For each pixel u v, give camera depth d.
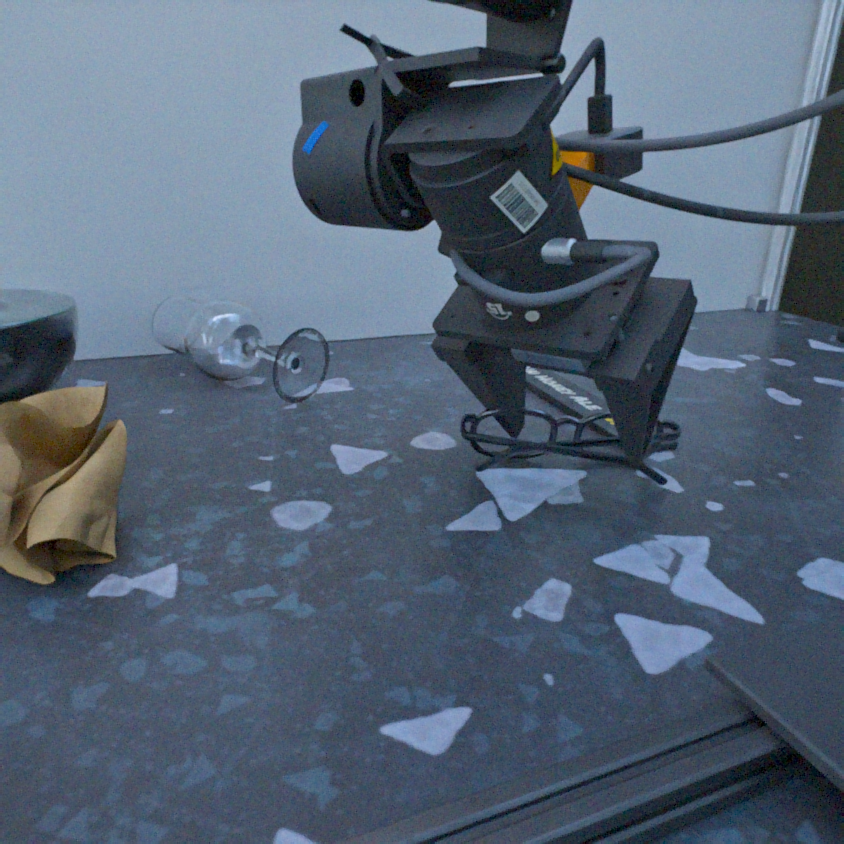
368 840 0.177
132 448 0.444
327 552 0.338
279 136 0.613
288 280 0.662
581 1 0.677
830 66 0.799
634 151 0.320
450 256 0.318
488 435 0.410
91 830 0.199
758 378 0.626
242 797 0.210
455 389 0.572
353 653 0.271
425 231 0.698
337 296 0.686
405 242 0.694
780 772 0.216
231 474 0.414
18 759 0.221
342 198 0.332
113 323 0.614
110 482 0.326
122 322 0.617
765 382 0.615
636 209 0.788
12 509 0.311
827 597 0.315
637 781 0.196
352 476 0.416
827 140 1.063
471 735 0.235
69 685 0.251
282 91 0.601
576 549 0.347
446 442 0.468
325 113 0.331
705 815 0.207
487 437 0.409
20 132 0.539
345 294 0.689
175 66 0.563
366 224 0.344
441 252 0.322
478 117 0.276
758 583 0.324
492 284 0.299
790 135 0.837
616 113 0.735
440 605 0.301
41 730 0.232
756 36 0.769
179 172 0.592
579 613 0.299
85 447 0.340
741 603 0.309
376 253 0.686
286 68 0.596
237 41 0.574
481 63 0.273
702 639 0.285
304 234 0.652
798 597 0.315
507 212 0.287
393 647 0.275
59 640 0.273
